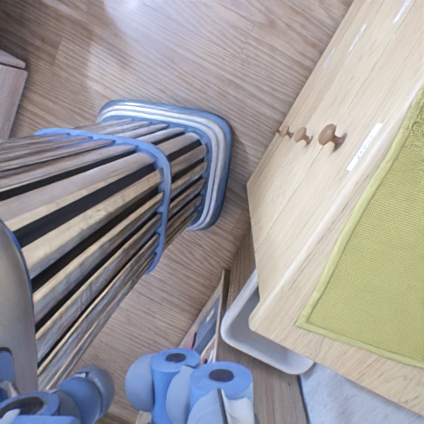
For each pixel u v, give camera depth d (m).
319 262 0.317
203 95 1.146
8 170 0.308
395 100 0.319
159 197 0.558
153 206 0.531
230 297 0.974
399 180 0.284
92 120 1.208
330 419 0.735
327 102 0.598
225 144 1.023
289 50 1.076
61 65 1.155
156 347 1.516
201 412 0.084
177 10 1.067
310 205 0.402
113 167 0.416
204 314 1.341
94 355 1.567
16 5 1.104
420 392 0.356
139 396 0.109
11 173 0.281
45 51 1.144
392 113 0.281
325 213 0.311
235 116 1.159
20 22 1.121
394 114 0.276
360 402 0.679
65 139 0.496
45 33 1.125
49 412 0.103
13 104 1.159
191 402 0.096
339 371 0.356
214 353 0.854
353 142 0.371
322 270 0.319
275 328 0.345
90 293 0.338
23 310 0.167
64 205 0.288
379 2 0.608
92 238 0.366
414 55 0.330
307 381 0.894
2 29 1.133
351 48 0.634
